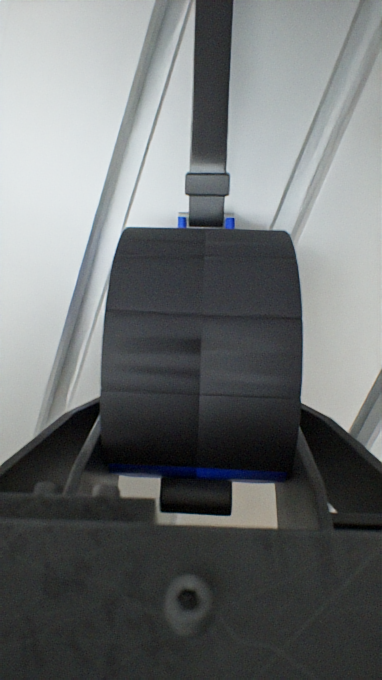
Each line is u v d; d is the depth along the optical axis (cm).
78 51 13.9
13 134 14.7
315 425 10.9
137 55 13.9
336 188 14.7
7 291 16.3
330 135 15.3
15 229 15.6
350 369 16.4
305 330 16.1
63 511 5.8
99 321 16.4
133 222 15.3
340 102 15.0
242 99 14.1
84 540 5.1
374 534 5.1
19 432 18.0
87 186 15.1
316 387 16.7
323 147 15.4
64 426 10.8
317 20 13.3
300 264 15.4
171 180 14.9
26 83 14.3
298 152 14.4
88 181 15.0
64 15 13.7
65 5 13.6
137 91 14.5
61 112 14.5
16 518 5.7
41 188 15.2
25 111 14.5
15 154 14.9
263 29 13.5
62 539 5.1
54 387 18.1
